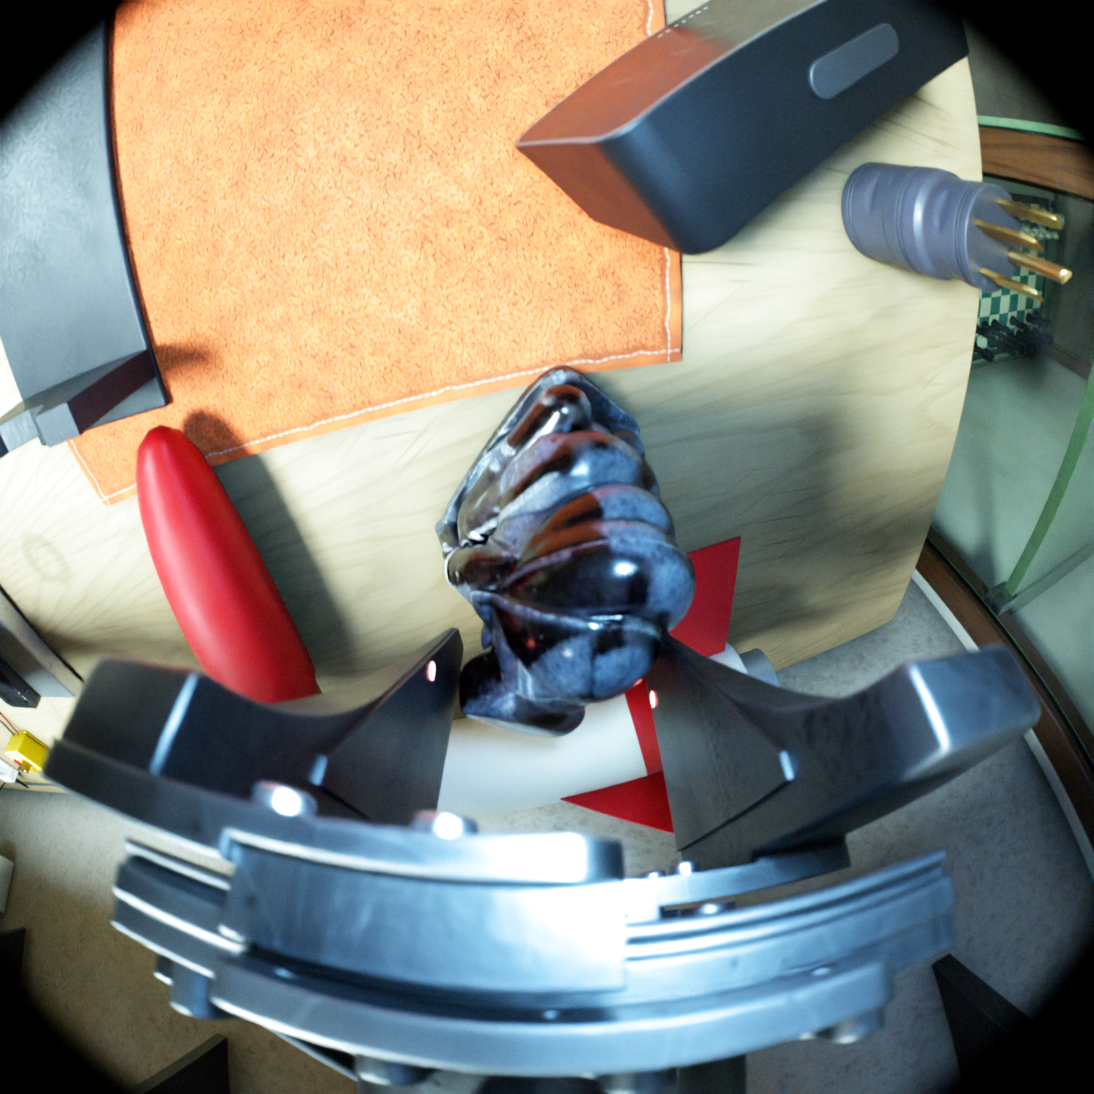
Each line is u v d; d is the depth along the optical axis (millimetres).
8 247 73
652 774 203
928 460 219
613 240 133
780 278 148
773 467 210
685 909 52
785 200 127
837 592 288
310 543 204
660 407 183
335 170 105
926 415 197
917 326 162
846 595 293
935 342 167
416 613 243
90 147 66
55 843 381
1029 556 220
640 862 283
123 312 111
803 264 144
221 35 60
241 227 110
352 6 66
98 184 77
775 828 58
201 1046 168
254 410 154
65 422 89
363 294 135
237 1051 188
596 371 170
